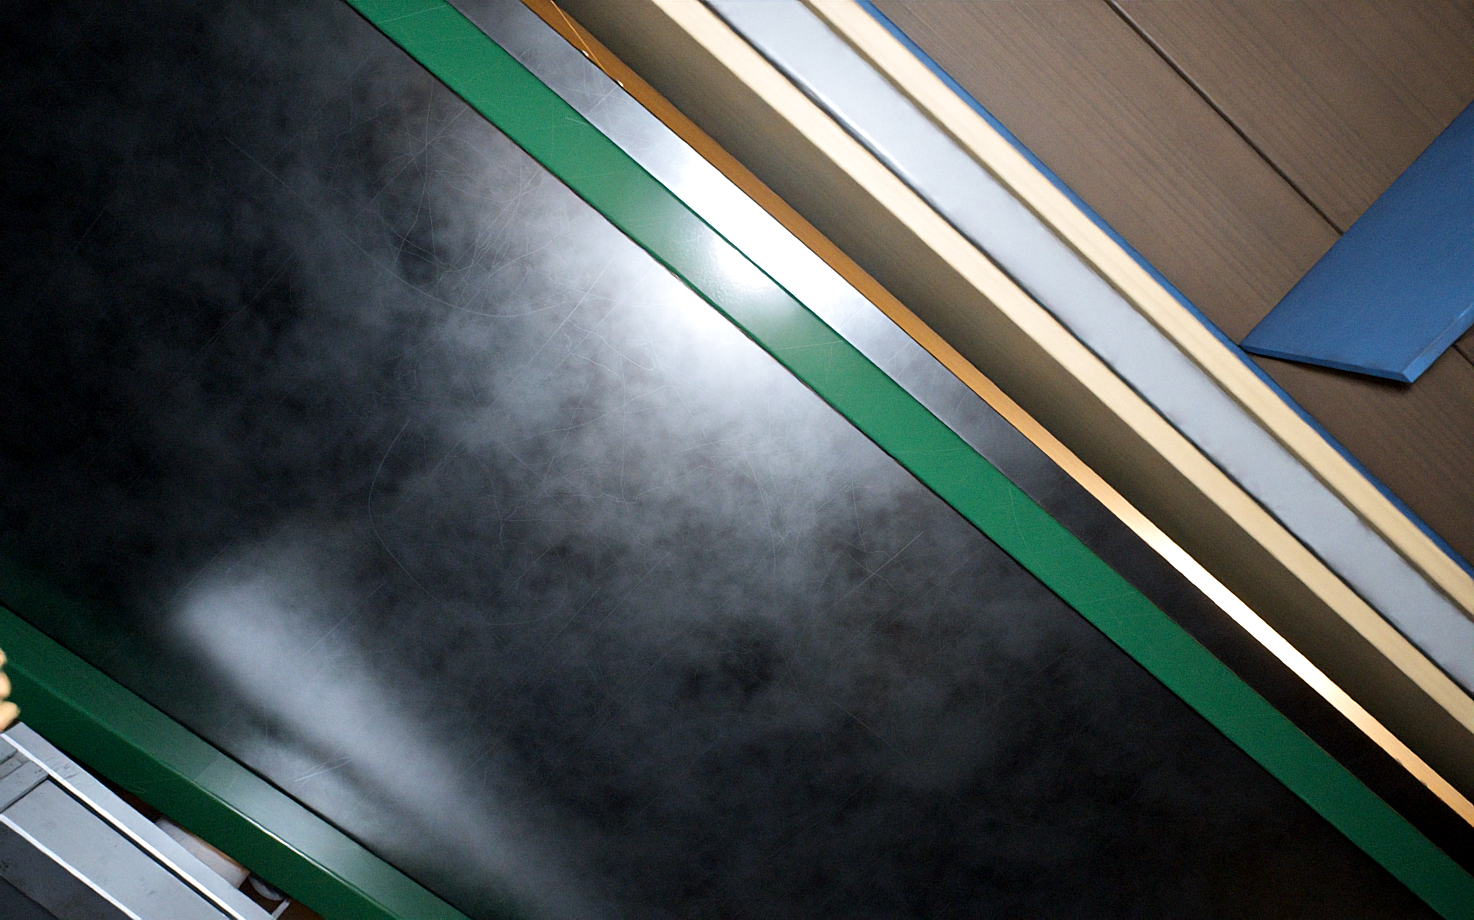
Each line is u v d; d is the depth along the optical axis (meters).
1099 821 0.642
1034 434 0.663
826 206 0.382
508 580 0.598
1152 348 0.277
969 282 0.275
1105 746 0.628
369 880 0.627
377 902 0.617
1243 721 0.581
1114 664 0.612
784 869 0.652
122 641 0.609
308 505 0.586
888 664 0.612
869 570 0.596
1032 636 0.607
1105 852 0.648
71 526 0.590
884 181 0.265
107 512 0.587
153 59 0.520
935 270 0.307
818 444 0.576
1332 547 0.292
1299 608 0.368
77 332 0.559
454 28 0.481
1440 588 0.300
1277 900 0.658
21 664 0.577
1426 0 0.512
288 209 0.541
